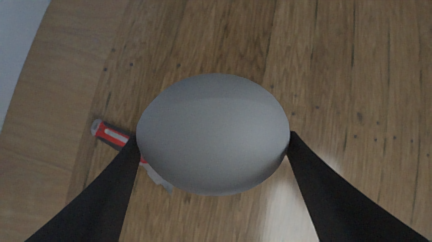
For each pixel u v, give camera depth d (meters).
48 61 0.442
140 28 0.460
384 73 0.467
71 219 0.084
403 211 0.419
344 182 0.100
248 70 0.454
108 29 0.458
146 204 0.405
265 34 0.469
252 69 0.454
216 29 0.466
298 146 0.127
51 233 0.078
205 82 0.121
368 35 0.481
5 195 0.394
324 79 0.458
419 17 0.500
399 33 0.488
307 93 0.451
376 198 0.422
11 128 0.416
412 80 0.469
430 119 0.455
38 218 0.391
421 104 0.460
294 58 0.462
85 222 0.084
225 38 0.463
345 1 0.493
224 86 0.119
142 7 0.468
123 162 0.117
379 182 0.428
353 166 0.431
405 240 0.072
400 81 0.466
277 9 0.480
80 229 0.081
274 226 0.407
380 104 0.455
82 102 0.431
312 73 0.459
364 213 0.084
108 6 0.467
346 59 0.468
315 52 0.467
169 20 0.465
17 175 0.402
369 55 0.473
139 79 0.442
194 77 0.129
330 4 0.490
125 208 0.113
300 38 0.471
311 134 0.438
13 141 0.412
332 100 0.451
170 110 0.116
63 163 0.411
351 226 0.080
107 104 0.431
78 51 0.448
